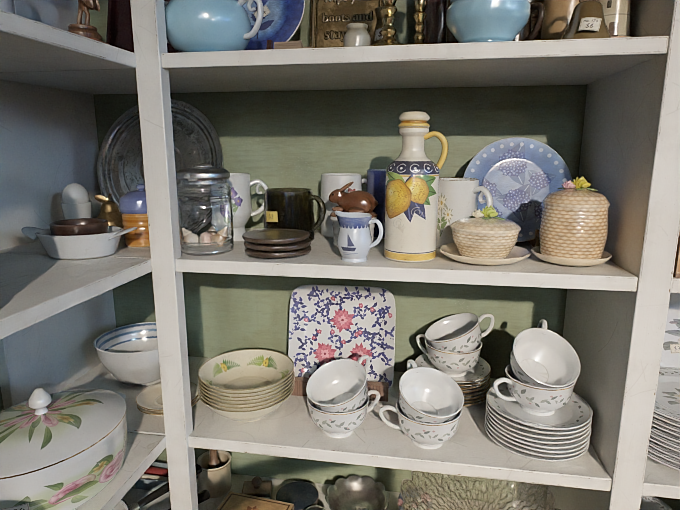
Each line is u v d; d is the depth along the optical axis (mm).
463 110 882
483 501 1031
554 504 947
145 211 782
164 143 679
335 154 936
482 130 883
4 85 782
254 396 765
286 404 874
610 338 699
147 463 727
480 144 889
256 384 858
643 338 628
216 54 648
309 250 735
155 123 675
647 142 604
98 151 1013
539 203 817
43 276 621
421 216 678
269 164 961
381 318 921
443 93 882
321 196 884
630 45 567
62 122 910
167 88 679
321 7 860
